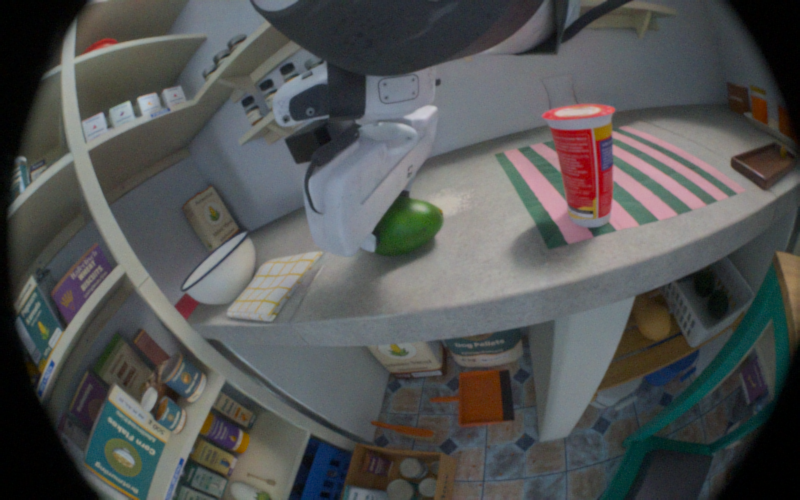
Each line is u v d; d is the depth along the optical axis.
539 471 0.531
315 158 0.145
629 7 0.220
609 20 0.316
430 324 0.227
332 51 0.052
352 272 0.321
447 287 0.230
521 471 0.562
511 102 0.550
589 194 0.186
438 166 0.565
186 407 0.368
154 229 0.602
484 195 0.354
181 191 0.734
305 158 0.230
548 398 0.372
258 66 0.545
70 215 0.226
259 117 0.582
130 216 0.503
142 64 0.321
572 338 0.258
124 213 0.478
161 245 0.625
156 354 0.422
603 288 0.172
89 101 0.196
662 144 0.258
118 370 0.299
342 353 0.902
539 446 0.614
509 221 0.275
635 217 0.184
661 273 0.150
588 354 0.275
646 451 0.303
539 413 0.608
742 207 0.091
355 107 0.152
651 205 0.183
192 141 0.742
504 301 0.196
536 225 0.247
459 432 0.796
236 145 0.736
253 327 0.312
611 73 0.421
